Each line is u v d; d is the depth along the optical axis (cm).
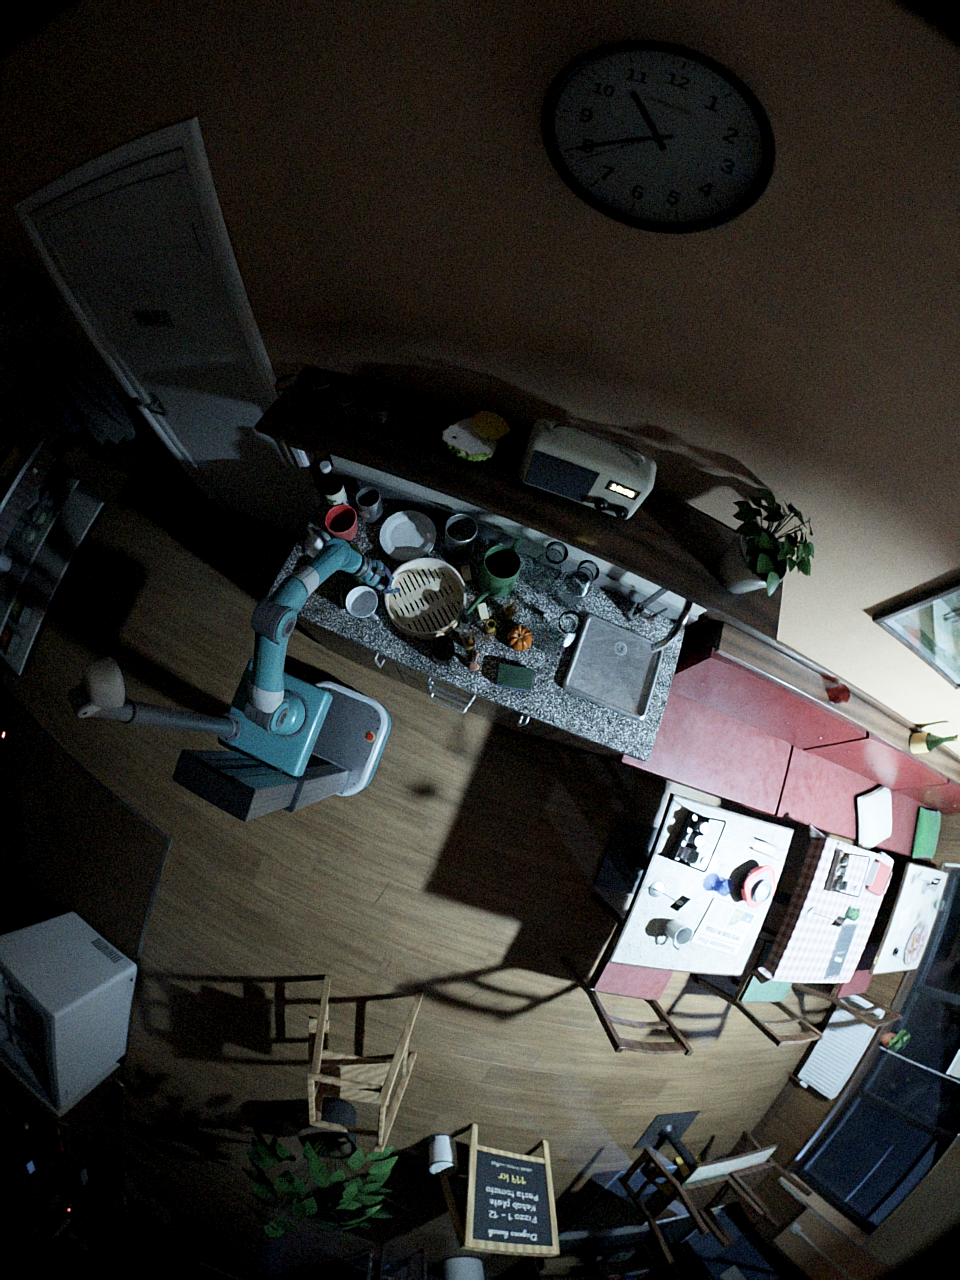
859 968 150.7
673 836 141.3
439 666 133.3
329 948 178.5
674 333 58.0
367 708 190.8
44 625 198.6
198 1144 107.9
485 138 34.7
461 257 57.9
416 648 134.0
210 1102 128.2
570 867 203.2
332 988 171.6
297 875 187.6
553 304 62.2
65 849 165.6
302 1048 156.5
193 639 212.6
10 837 156.3
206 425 146.4
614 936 157.1
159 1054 134.2
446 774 210.2
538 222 47.4
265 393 113.5
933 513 56.2
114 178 34.7
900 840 176.1
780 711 151.0
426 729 215.1
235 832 189.1
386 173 43.1
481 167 39.9
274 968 170.5
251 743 117.3
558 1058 169.3
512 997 180.1
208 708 204.2
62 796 174.7
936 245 18.2
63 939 124.0
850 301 35.5
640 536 90.1
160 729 197.2
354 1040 162.8
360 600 134.0
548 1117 153.9
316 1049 114.5
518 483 90.2
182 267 67.6
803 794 178.8
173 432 161.1
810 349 47.0
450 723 217.1
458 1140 143.6
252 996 162.8
